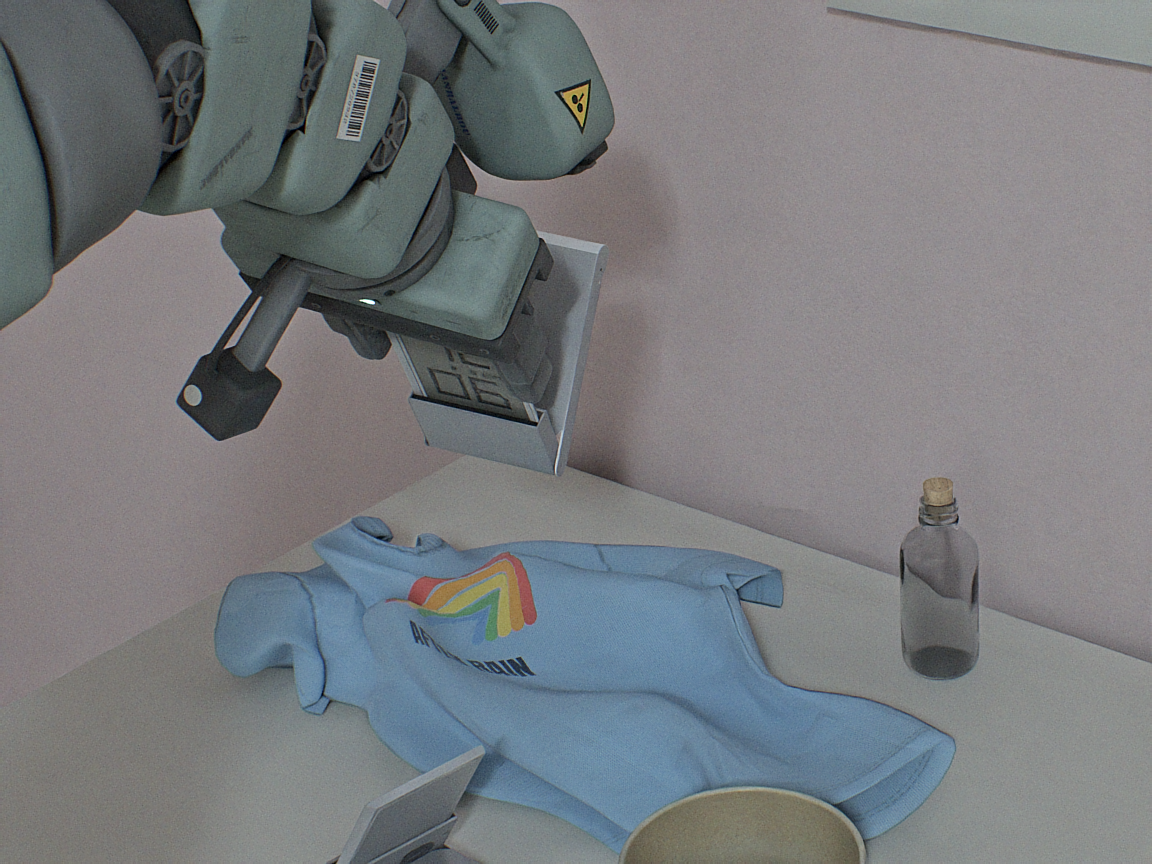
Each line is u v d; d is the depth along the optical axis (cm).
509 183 147.4
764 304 138.3
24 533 192.9
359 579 126.4
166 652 131.5
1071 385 127.3
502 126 97.4
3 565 196.3
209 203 74.8
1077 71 120.6
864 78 128.6
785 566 137.4
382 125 84.1
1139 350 124.0
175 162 72.5
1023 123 123.5
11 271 64.4
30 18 65.5
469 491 146.7
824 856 105.1
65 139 65.2
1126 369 124.9
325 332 162.7
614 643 124.4
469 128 98.6
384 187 86.3
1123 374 125.1
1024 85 122.7
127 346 176.5
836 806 115.2
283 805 118.5
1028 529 132.3
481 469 149.3
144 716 126.0
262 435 170.6
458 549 140.4
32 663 198.7
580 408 150.4
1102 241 123.1
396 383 160.1
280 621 125.5
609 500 145.1
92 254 175.2
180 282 170.2
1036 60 121.8
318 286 92.8
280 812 118.0
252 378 90.3
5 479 191.9
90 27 67.0
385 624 122.5
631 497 145.4
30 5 65.8
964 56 124.3
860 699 117.9
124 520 184.2
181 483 178.3
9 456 190.5
